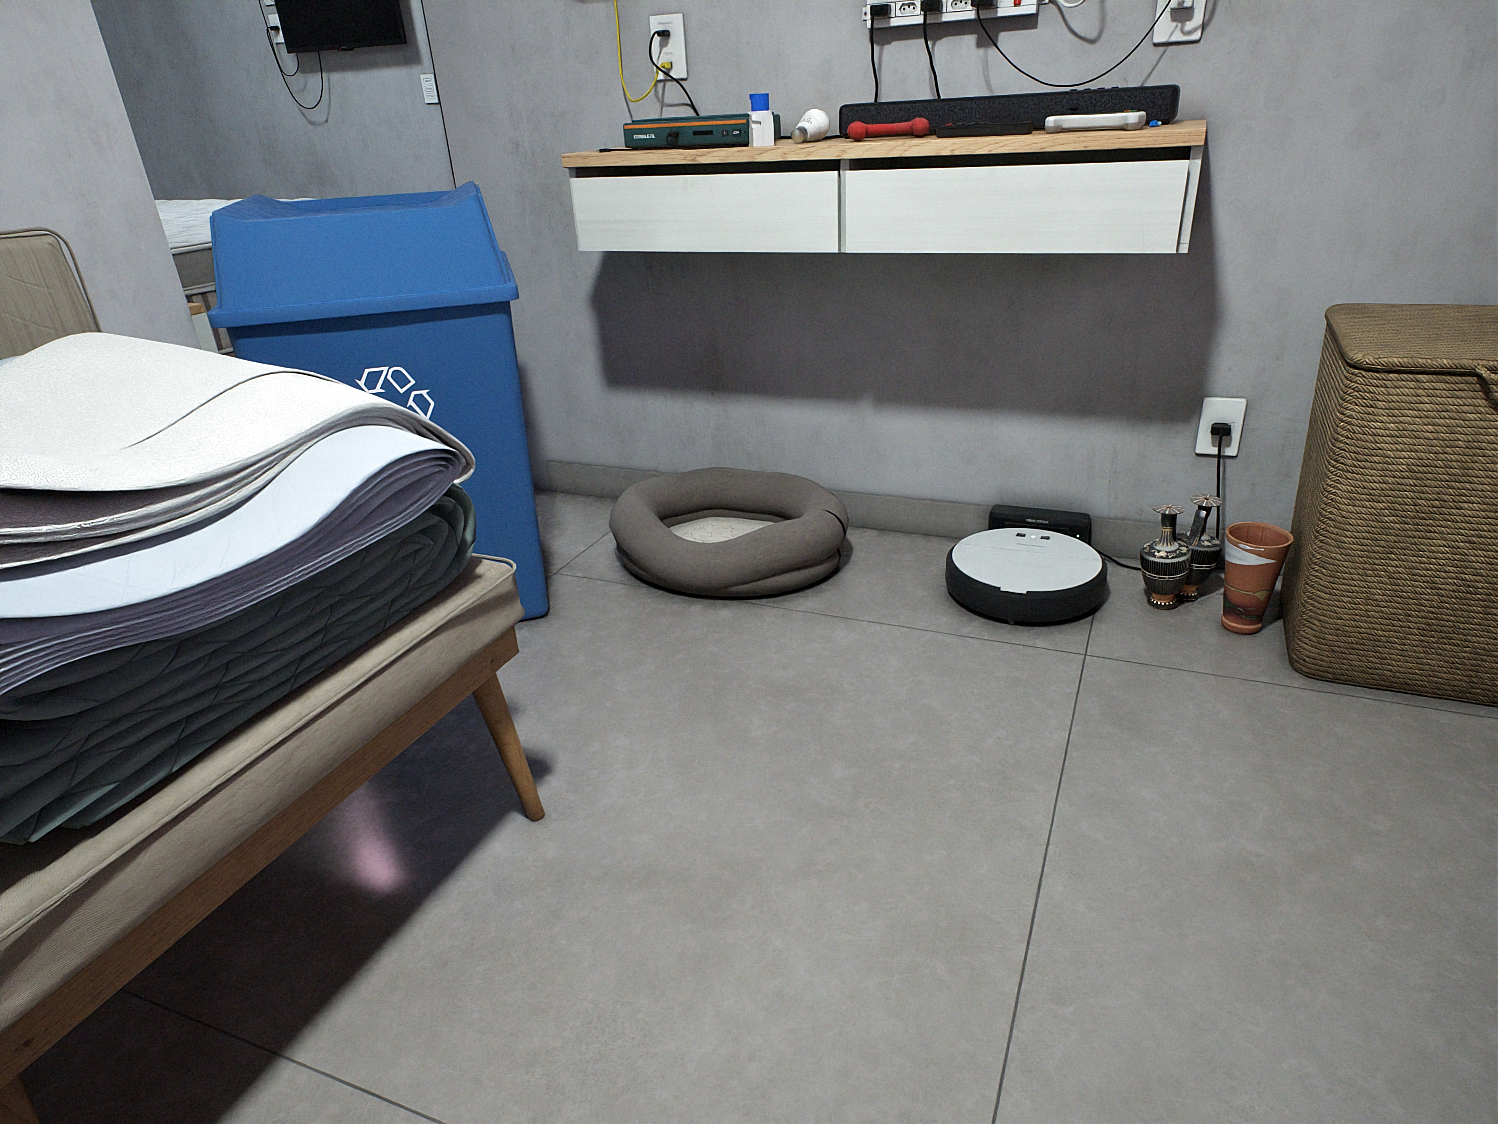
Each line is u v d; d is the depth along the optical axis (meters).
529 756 1.619
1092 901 1.271
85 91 1.478
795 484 2.268
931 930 1.240
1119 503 2.138
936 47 1.893
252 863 0.974
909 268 2.095
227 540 0.917
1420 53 1.621
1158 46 1.754
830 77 1.992
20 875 0.793
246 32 4.833
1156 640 1.850
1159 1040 1.084
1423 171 1.686
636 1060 1.094
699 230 1.899
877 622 1.968
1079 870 1.321
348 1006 1.183
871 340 2.198
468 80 2.312
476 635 1.235
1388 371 1.446
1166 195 1.563
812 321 2.234
